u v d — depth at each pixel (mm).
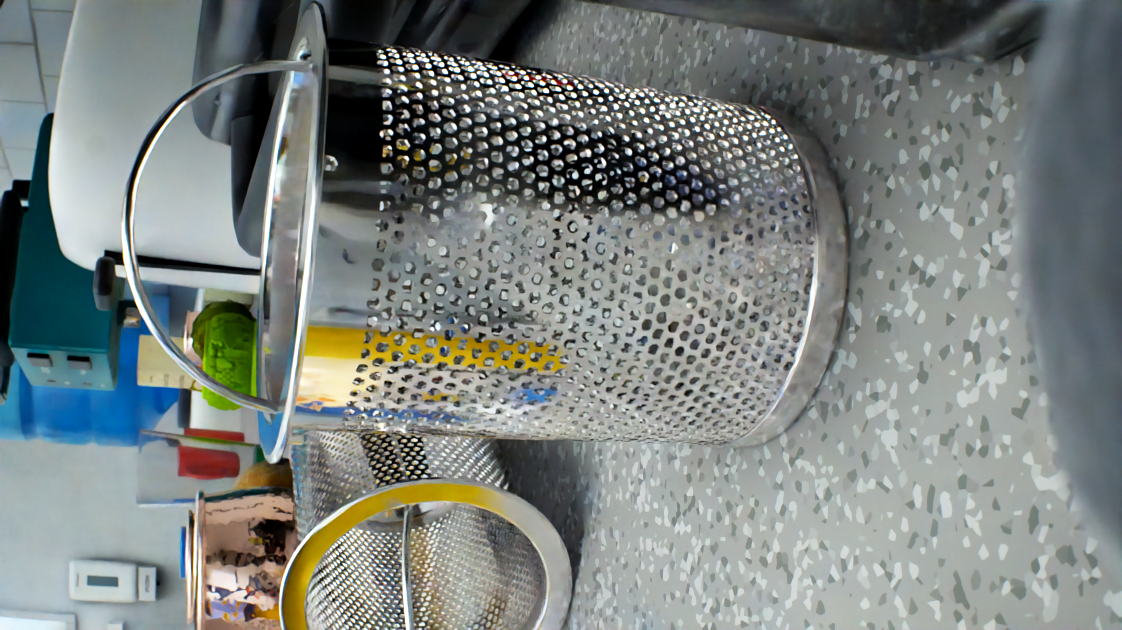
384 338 159
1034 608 133
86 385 813
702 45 243
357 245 153
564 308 167
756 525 207
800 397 191
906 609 161
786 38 208
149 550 2638
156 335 168
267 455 180
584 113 174
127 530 2628
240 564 483
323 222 151
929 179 164
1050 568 132
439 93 165
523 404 177
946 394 157
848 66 187
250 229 356
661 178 173
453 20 331
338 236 152
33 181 715
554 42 342
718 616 218
